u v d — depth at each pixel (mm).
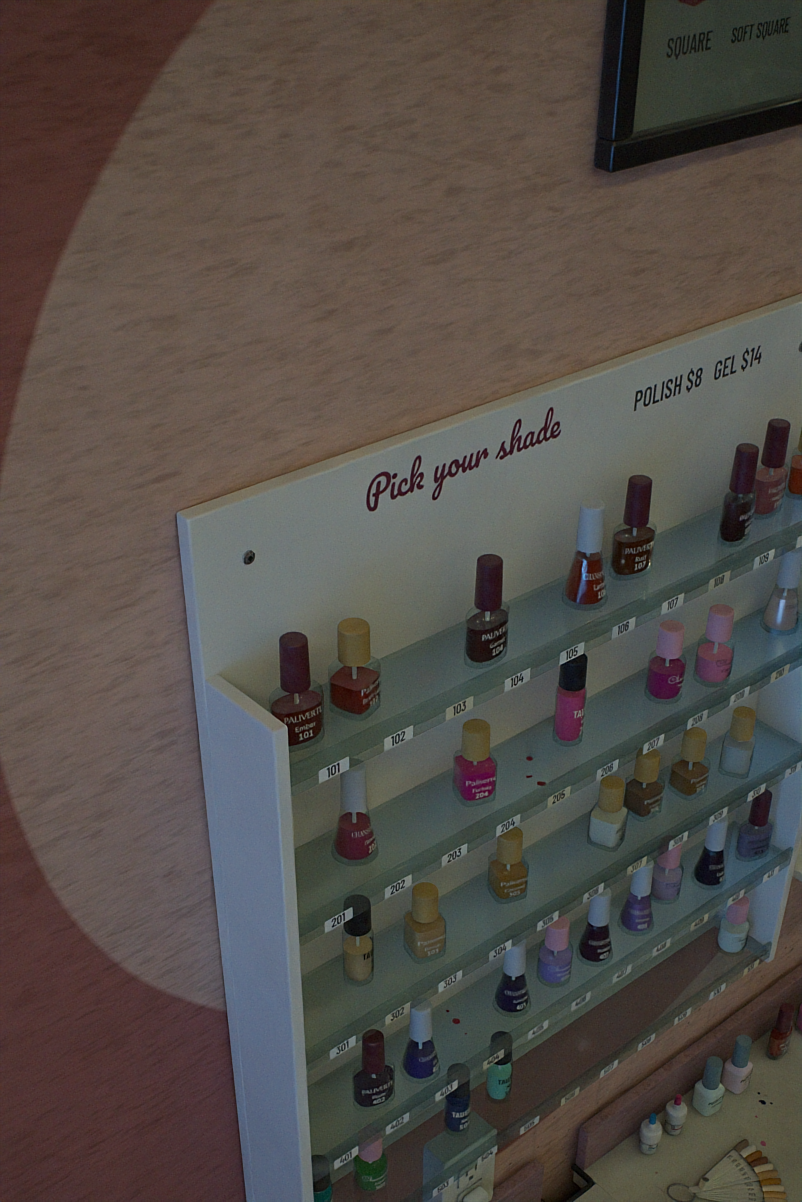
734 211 1121
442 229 940
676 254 1101
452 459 1025
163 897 1071
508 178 956
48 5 709
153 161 785
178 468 894
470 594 1110
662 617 1300
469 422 1019
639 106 991
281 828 975
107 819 996
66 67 730
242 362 887
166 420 871
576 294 1051
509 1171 1680
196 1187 1279
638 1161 1773
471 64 892
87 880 1012
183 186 804
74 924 1024
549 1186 1773
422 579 1065
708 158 1073
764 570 1377
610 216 1035
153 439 871
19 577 856
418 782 1181
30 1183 1128
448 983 1209
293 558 971
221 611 952
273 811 970
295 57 811
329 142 852
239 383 893
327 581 1002
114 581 903
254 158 825
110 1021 1099
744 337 1180
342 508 978
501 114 926
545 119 952
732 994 1859
